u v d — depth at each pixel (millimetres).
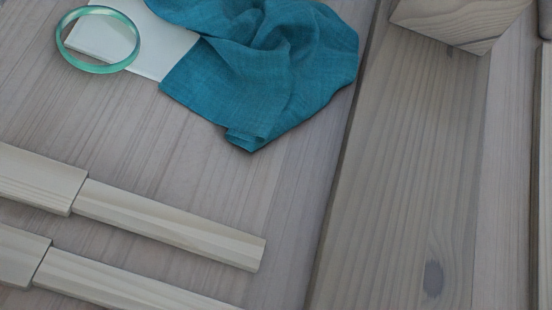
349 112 515
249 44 503
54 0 490
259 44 491
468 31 539
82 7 477
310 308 398
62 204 398
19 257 375
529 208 514
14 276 369
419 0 523
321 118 503
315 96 502
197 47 499
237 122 465
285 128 477
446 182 479
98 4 495
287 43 484
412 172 475
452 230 458
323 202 463
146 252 407
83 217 408
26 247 379
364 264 424
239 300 408
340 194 447
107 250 401
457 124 513
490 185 515
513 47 610
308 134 492
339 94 522
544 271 471
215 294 405
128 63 468
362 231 436
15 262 373
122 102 460
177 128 461
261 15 510
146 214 410
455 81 538
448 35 548
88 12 484
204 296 393
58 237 397
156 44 491
